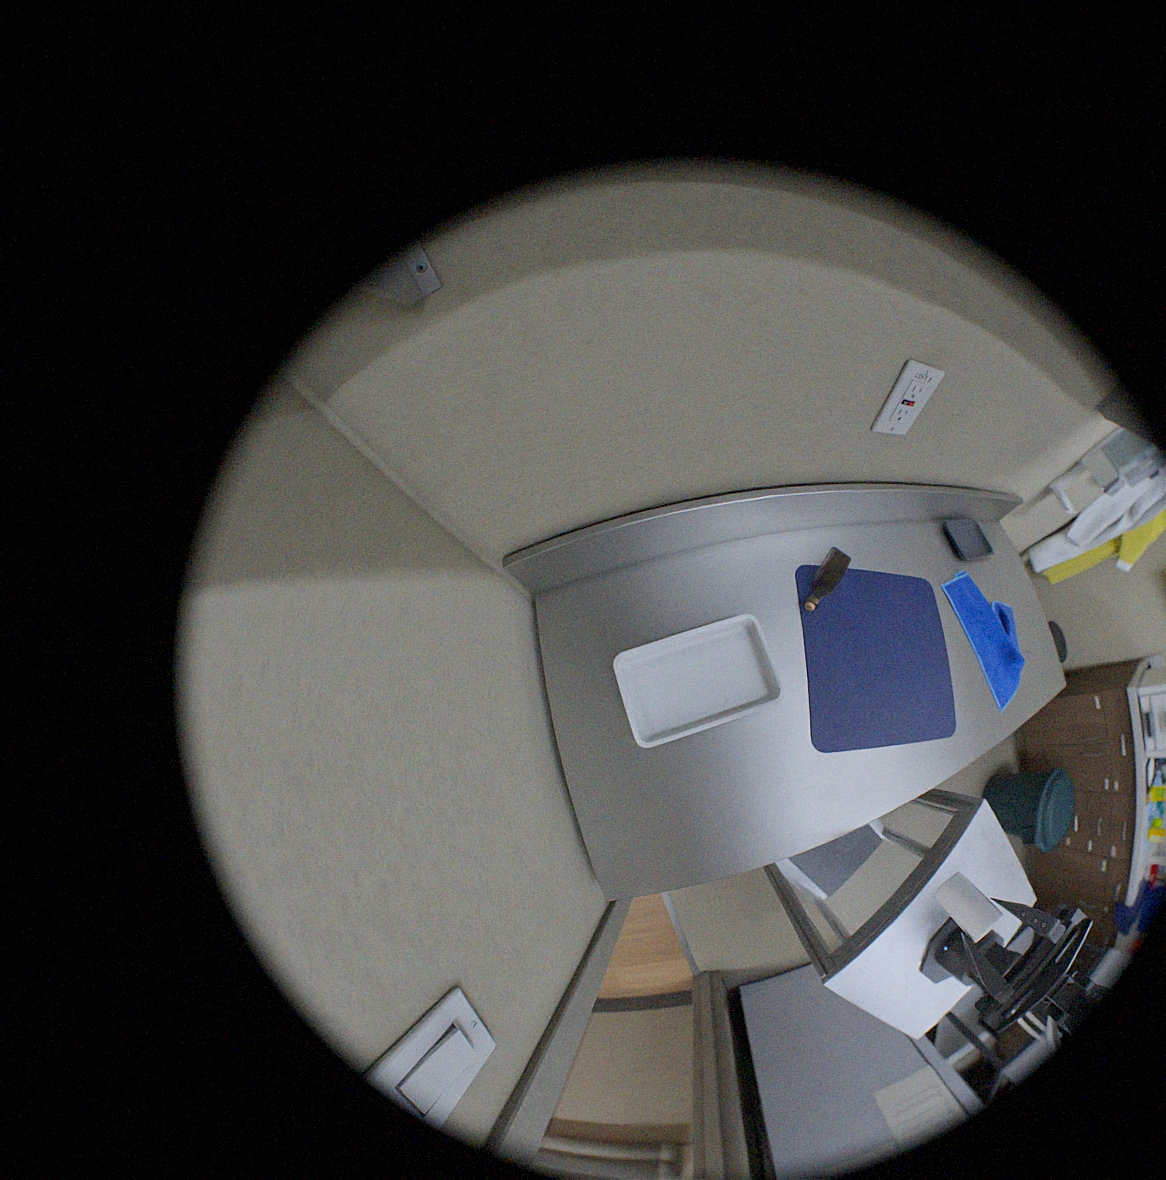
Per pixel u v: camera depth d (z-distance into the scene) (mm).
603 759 393
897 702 407
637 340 145
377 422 108
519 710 370
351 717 120
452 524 260
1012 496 403
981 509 445
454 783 210
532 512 303
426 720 197
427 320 63
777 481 367
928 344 137
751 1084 586
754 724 403
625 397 199
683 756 395
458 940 133
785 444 297
